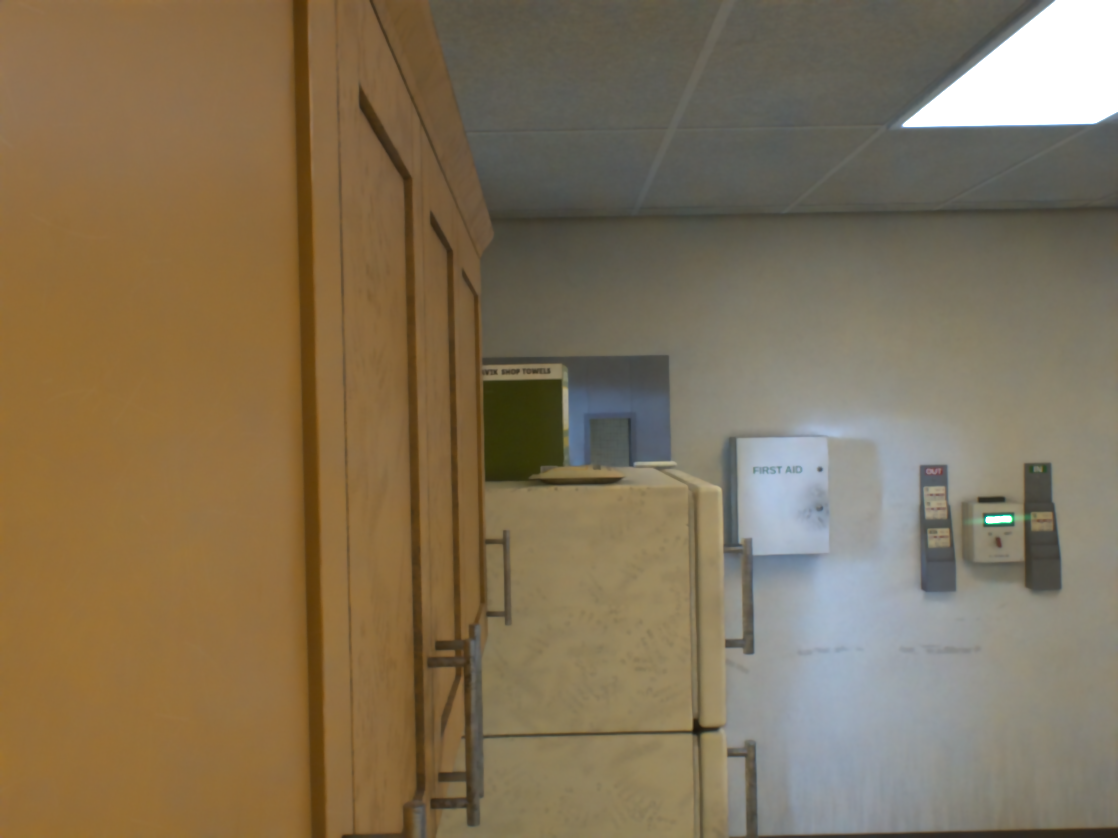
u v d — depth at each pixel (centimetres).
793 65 253.6
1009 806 447.2
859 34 233.5
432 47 94.0
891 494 445.4
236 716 41.7
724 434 444.4
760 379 444.4
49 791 26.1
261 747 45.2
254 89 46.2
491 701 205.5
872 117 300.5
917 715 446.4
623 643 205.7
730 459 443.0
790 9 218.1
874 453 445.2
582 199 407.4
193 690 36.7
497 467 229.0
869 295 444.5
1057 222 445.1
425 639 98.5
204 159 39.1
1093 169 373.1
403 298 94.2
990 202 428.5
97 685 29.0
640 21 223.1
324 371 55.7
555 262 443.0
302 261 54.0
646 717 205.9
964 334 445.1
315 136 54.7
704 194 402.6
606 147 328.4
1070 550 446.4
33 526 25.5
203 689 37.8
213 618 39.1
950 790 446.9
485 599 193.0
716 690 206.0
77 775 27.6
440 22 221.3
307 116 53.9
